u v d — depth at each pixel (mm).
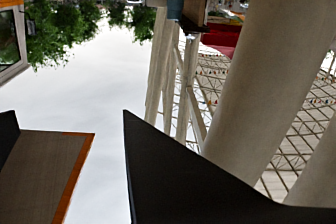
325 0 251
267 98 343
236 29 8349
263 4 304
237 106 383
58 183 1063
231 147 414
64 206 948
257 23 320
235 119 392
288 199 690
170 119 7871
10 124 64
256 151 398
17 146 1266
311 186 571
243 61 358
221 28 8301
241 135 393
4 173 1055
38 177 1076
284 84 323
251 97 358
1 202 893
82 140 1402
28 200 937
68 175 1122
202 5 701
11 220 824
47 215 887
